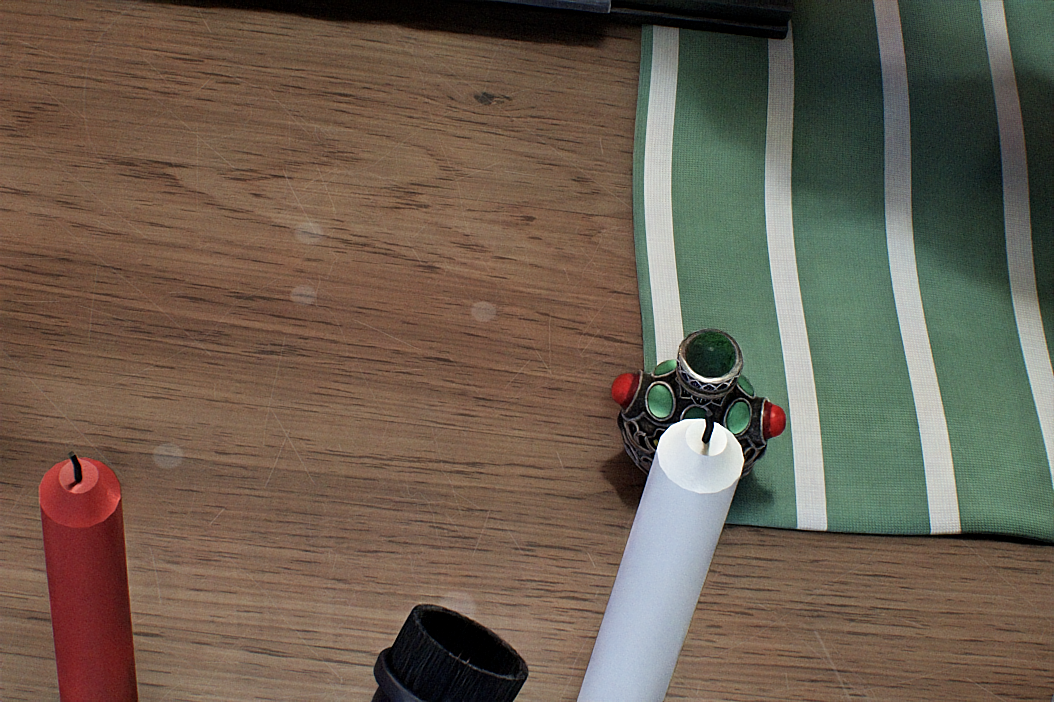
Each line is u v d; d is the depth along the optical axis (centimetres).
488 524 81.7
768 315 88.6
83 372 83.3
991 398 87.5
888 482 84.5
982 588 82.7
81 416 82.2
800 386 86.7
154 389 83.3
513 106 93.5
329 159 90.7
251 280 86.7
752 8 95.6
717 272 89.4
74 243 86.7
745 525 83.0
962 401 87.2
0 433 81.3
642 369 86.6
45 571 78.3
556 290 88.3
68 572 46.6
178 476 81.3
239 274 86.8
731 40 96.8
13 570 78.2
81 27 93.2
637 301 88.4
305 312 86.2
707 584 81.4
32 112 90.2
